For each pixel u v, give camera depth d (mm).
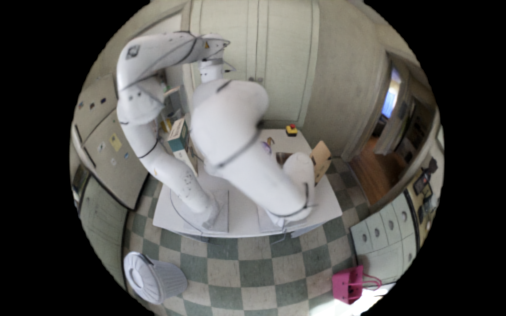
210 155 130
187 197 275
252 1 241
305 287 534
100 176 363
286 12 313
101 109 301
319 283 534
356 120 1319
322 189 533
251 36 462
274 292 534
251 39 479
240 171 131
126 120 112
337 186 1381
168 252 695
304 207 167
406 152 1691
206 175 578
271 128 981
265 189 144
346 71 835
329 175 1522
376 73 674
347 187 1357
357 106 1152
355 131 1413
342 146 1693
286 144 779
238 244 908
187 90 934
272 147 751
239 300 455
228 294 498
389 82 707
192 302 316
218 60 215
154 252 626
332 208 454
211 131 112
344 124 1376
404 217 231
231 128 113
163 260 601
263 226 398
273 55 573
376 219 540
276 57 583
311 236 948
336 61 774
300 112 885
